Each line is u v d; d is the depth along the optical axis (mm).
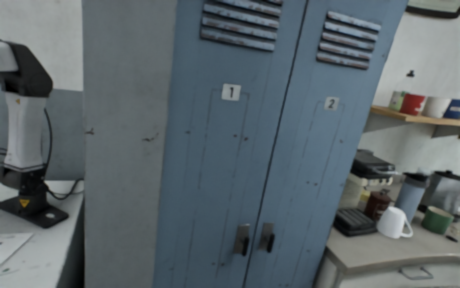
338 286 931
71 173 1028
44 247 646
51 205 786
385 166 997
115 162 408
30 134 674
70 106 947
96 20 337
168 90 398
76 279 809
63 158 999
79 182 956
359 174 982
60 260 616
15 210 745
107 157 401
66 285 667
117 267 475
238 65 590
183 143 610
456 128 1599
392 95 1362
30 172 690
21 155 668
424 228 1202
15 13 820
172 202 655
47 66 883
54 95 919
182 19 520
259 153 693
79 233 824
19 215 732
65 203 824
